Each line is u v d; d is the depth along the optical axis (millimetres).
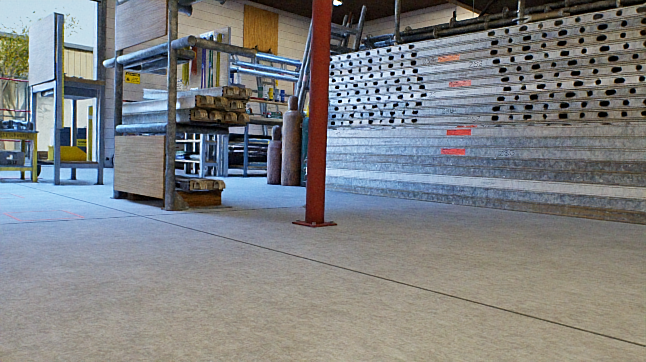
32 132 4338
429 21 9879
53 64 4087
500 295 1218
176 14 2648
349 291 1206
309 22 10976
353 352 831
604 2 3581
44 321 926
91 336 861
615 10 3168
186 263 1445
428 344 879
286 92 10656
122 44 3073
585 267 1586
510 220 2795
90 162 4357
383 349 849
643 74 3059
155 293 1132
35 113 4647
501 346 882
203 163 6246
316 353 822
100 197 3276
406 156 3991
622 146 2888
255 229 2135
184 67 6877
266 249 1698
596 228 2575
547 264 1613
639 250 1945
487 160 3493
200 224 2225
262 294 1154
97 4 7928
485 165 3504
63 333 870
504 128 3400
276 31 10351
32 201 2902
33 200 2957
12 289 1124
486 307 1114
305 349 837
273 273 1361
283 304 1083
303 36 10884
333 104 4988
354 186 4400
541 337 935
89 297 1084
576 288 1313
